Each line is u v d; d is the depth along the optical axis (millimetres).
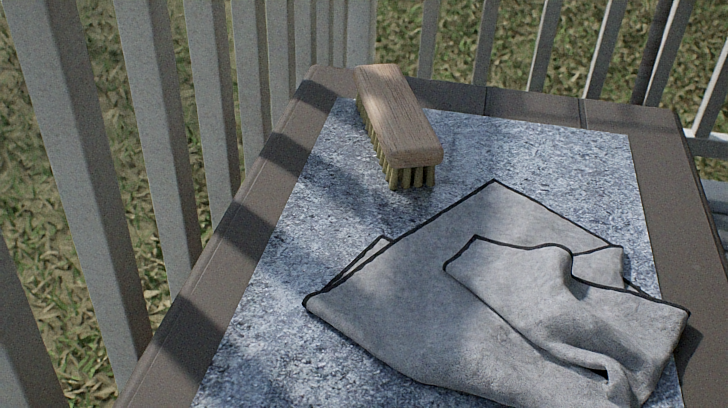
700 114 1551
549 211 654
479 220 640
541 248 570
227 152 813
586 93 1564
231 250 600
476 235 617
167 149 656
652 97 1538
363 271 576
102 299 605
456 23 3315
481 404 480
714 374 512
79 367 1610
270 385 486
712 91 1502
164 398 476
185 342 517
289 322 534
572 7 3530
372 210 650
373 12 1554
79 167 513
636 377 492
